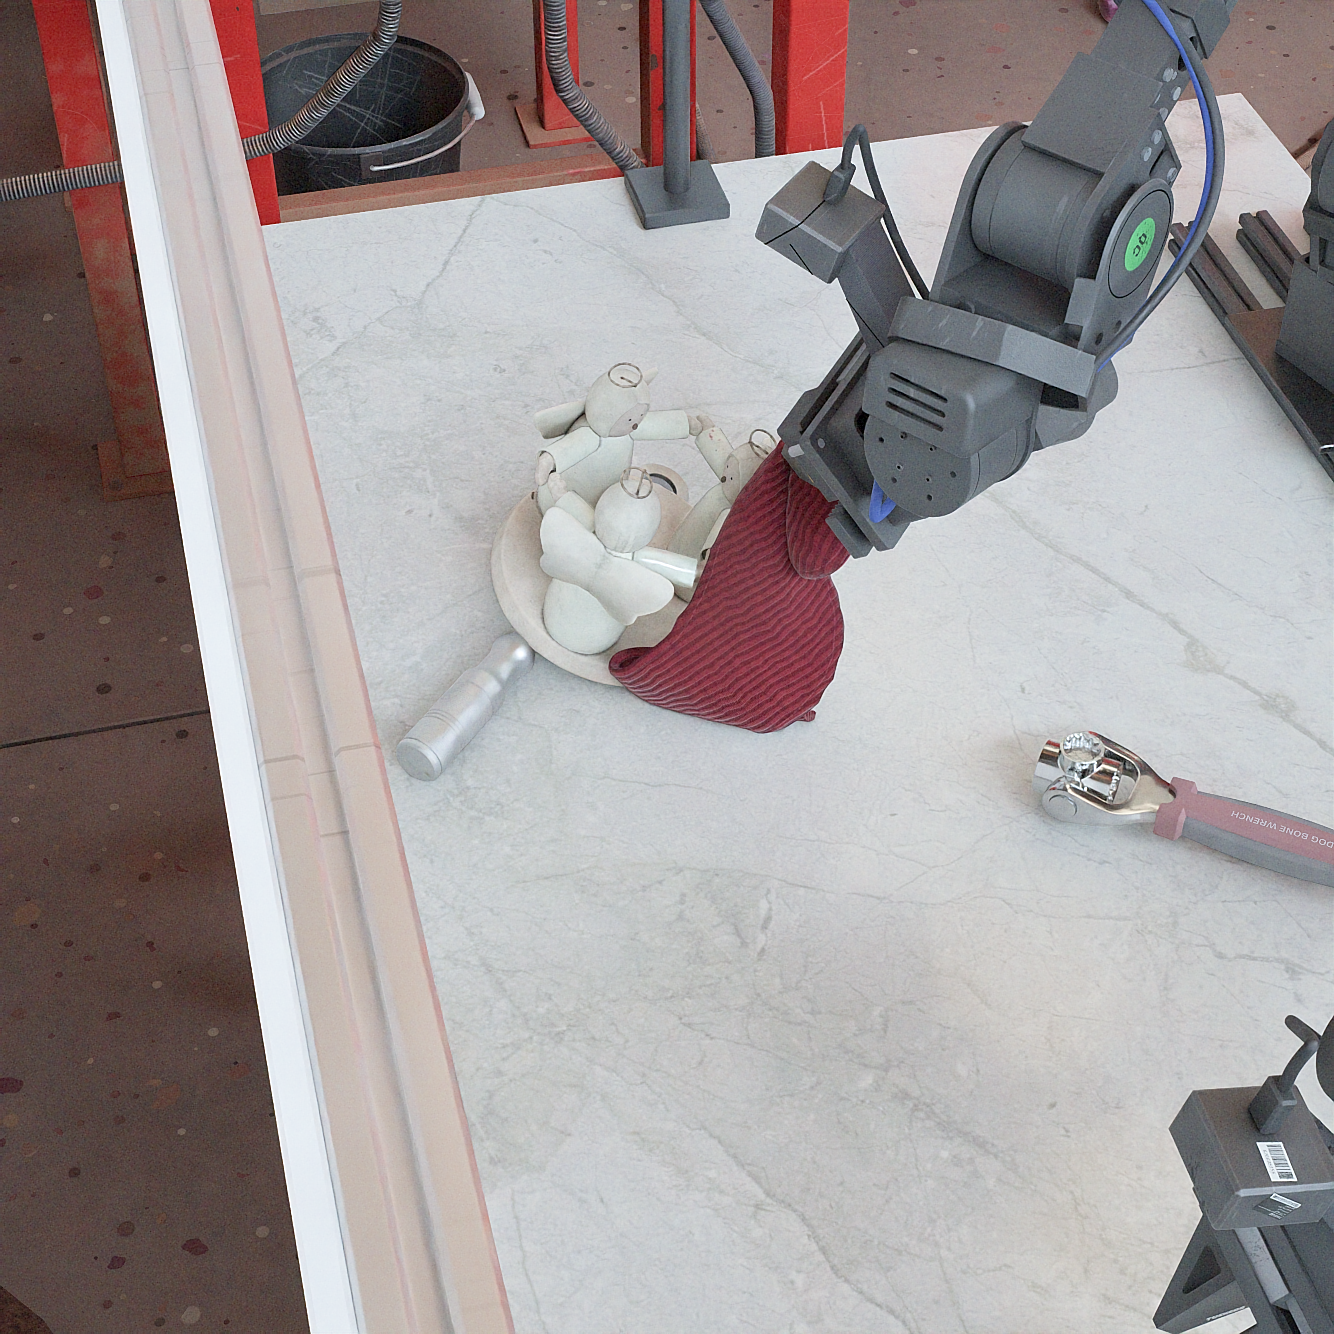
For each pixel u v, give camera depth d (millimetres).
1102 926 1221
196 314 493
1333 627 1381
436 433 1513
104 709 2491
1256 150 1746
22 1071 2159
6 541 2683
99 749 2450
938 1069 1157
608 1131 1132
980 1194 1106
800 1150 1124
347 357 1570
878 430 1083
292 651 428
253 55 2257
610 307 1609
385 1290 329
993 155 1067
